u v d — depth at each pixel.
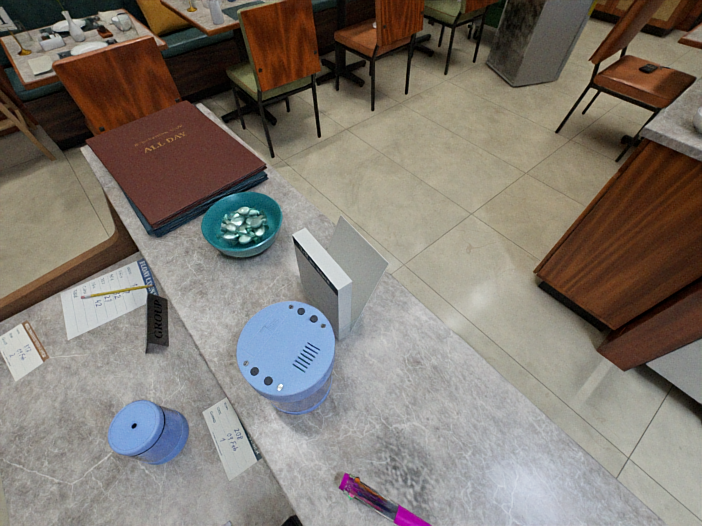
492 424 0.379
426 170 2.298
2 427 0.656
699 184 1.012
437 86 2.978
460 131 2.567
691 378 1.277
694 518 1.172
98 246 0.853
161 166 0.605
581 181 2.216
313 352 0.339
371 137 2.532
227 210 0.548
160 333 0.749
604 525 0.325
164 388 0.697
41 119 2.240
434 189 2.184
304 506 0.336
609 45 2.035
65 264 0.828
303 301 0.475
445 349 0.431
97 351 0.746
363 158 2.383
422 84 3.002
